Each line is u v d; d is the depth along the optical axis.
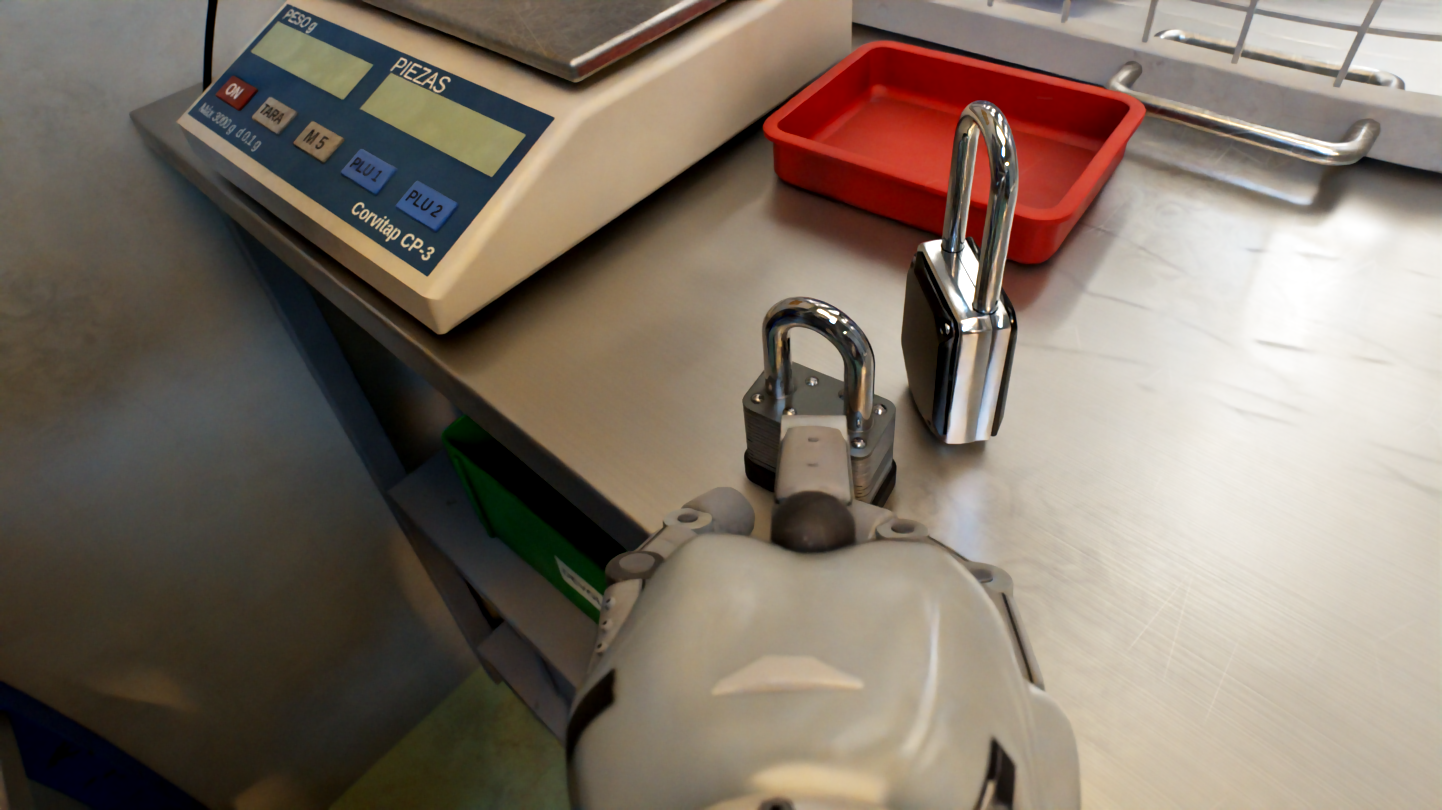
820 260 0.418
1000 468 0.315
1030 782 0.116
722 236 0.440
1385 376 0.331
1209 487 0.300
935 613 0.123
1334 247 0.391
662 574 0.140
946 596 0.127
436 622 1.132
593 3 0.440
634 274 0.422
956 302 0.285
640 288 0.413
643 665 0.126
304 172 0.443
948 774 0.104
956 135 0.275
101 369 0.688
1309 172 0.437
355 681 1.057
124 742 0.846
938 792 0.102
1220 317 0.364
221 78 0.525
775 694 0.113
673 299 0.405
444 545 0.855
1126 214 0.424
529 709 1.089
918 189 0.411
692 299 0.403
